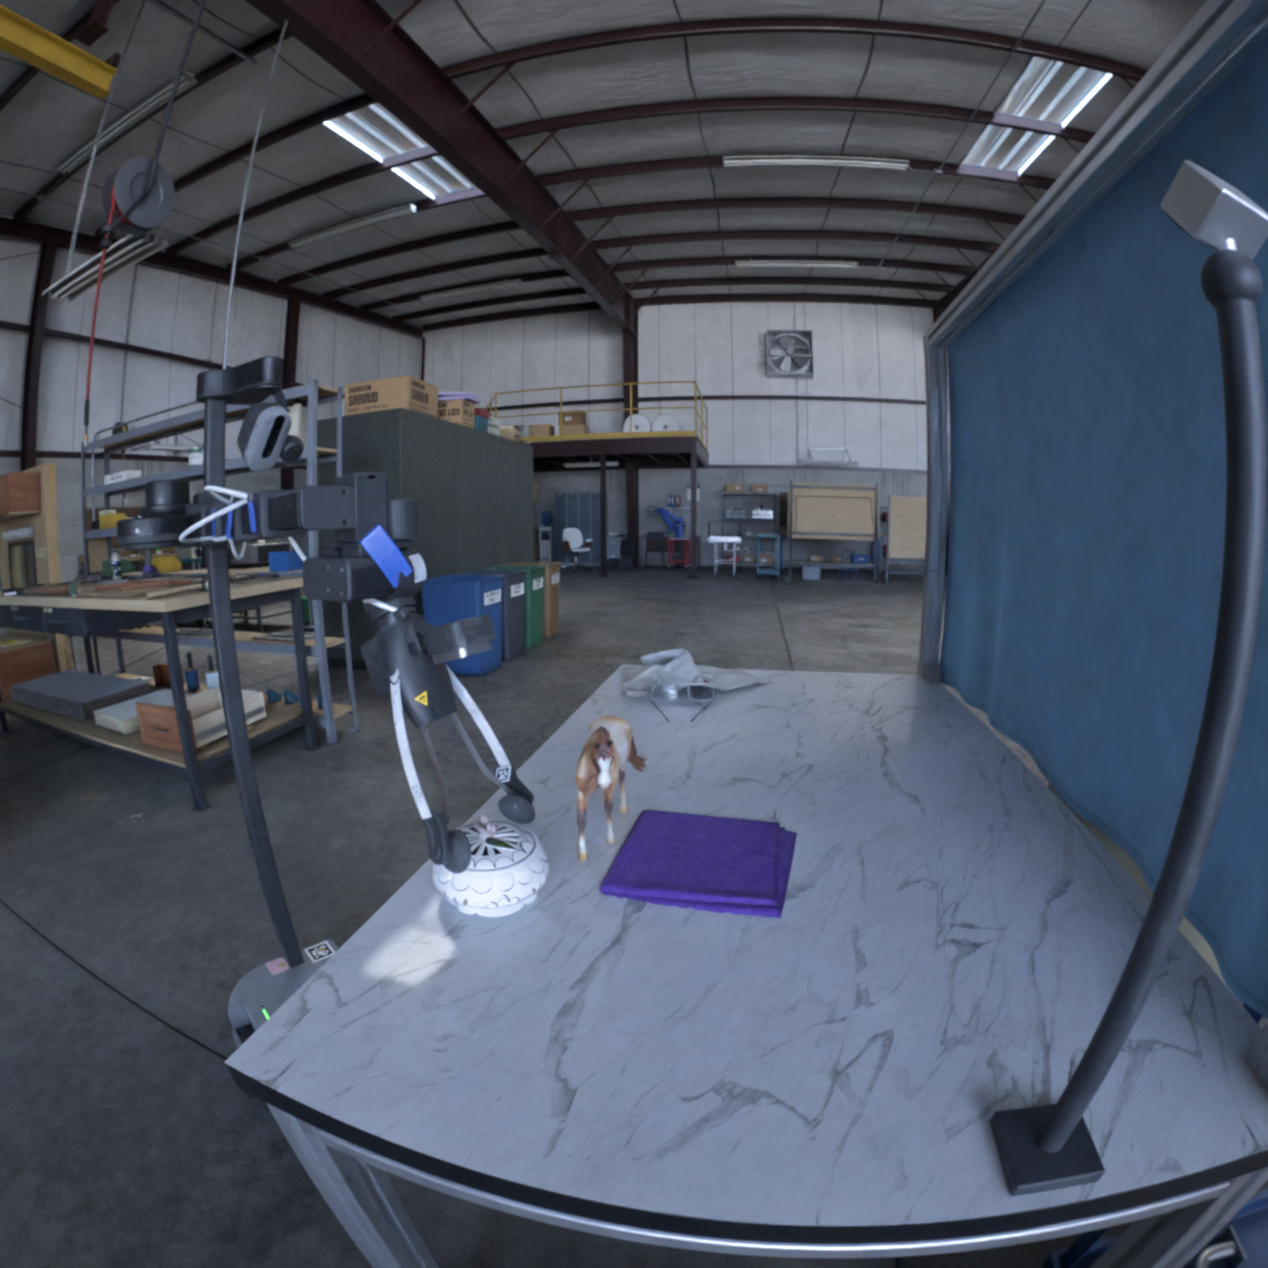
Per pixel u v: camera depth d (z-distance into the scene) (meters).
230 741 0.980
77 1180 0.480
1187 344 0.408
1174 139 0.328
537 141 6.068
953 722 1.004
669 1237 0.242
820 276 11.728
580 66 4.541
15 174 3.393
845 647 5.215
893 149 5.918
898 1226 0.199
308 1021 0.343
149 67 2.917
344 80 4.152
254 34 3.077
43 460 5.450
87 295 5.689
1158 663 0.498
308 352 10.956
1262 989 0.252
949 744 0.900
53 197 4.194
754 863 0.580
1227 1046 0.235
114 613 2.193
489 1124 0.280
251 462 0.868
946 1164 0.229
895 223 8.340
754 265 10.569
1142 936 0.192
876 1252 0.218
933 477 1.237
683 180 7.376
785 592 9.324
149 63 2.865
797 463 14.052
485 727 0.586
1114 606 0.581
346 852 1.847
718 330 13.845
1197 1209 0.179
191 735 1.979
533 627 5.239
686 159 6.731
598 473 14.831
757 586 10.169
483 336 14.962
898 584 10.692
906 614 7.095
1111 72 3.114
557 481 15.058
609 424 14.745
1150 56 2.776
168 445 7.123
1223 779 0.168
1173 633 0.474
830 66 4.352
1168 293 0.419
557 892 0.547
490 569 5.458
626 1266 0.593
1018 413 0.846
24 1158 0.462
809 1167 0.246
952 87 4.330
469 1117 0.284
